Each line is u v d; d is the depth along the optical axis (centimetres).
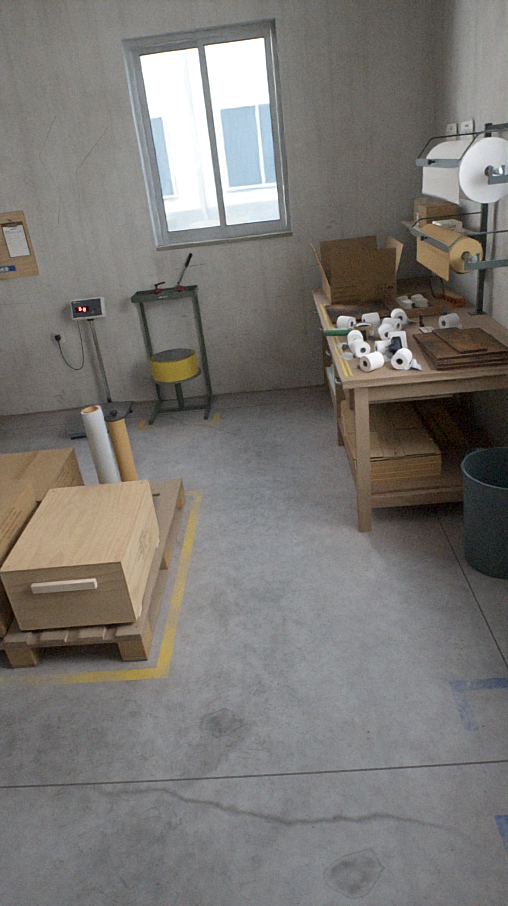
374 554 270.6
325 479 337.2
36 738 200.0
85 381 474.6
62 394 480.0
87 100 386.5
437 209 342.2
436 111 379.8
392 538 280.0
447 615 230.9
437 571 255.0
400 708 195.1
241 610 246.7
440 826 159.6
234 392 476.5
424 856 153.2
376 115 387.3
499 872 147.6
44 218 419.9
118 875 157.2
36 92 384.8
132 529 230.9
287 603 247.5
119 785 181.1
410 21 363.7
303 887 149.8
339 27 365.9
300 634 230.6
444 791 168.2
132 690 214.5
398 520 292.7
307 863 154.9
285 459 364.7
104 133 395.1
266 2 360.8
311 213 415.3
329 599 246.8
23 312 450.5
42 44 372.7
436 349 260.8
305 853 157.3
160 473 366.3
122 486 262.1
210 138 404.0
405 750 181.3
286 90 382.0
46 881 157.6
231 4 361.6
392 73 376.4
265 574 266.4
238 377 470.7
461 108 331.2
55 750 194.9
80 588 214.4
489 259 311.1
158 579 268.7
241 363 465.5
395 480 287.5
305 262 430.3
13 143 398.6
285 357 462.6
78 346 461.8
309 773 178.0
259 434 401.7
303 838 160.9
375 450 289.1
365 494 277.8
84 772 186.4
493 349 252.7
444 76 355.8
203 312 448.1
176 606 253.4
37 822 173.0
